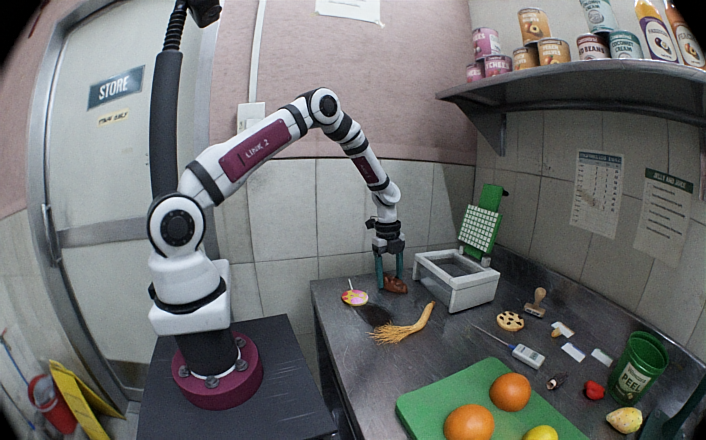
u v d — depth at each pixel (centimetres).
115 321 69.0
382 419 29.6
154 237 22.9
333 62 59.6
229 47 49.1
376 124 69.4
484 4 55.0
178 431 22.6
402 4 57.4
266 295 75.3
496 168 74.7
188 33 49.9
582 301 43.2
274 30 51.2
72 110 38.6
